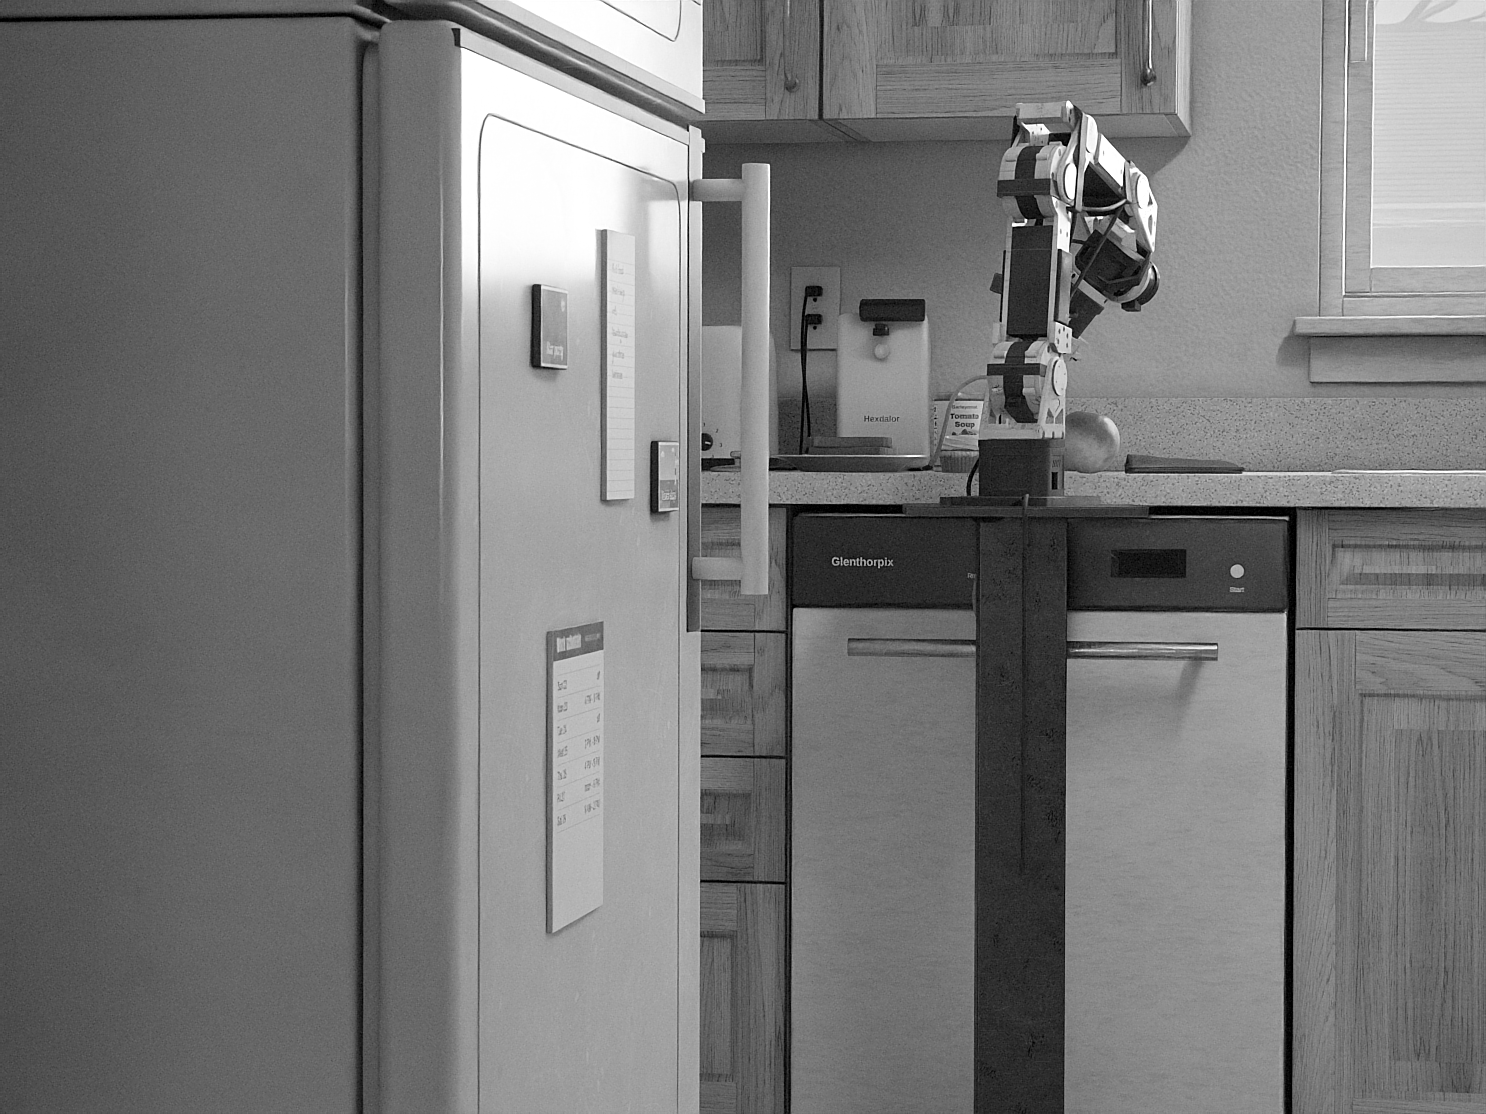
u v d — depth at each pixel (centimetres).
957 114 454.6
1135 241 425.4
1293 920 424.0
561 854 235.7
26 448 215.5
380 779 212.4
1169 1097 423.4
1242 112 480.7
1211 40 481.2
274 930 213.5
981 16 453.8
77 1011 216.0
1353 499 416.7
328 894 212.8
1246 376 481.6
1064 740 401.1
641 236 260.9
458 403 211.1
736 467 433.7
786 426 491.7
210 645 213.7
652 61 264.2
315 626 212.5
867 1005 429.9
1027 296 406.3
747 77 459.6
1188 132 475.6
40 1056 216.5
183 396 213.6
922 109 455.5
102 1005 215.7
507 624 222.6
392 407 211.2
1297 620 420.9
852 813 429.5
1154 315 483.7
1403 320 471.6
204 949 214.4
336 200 211.4
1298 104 479.3
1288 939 430.1
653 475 264.6
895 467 441.8
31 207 215.0
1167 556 421.0
